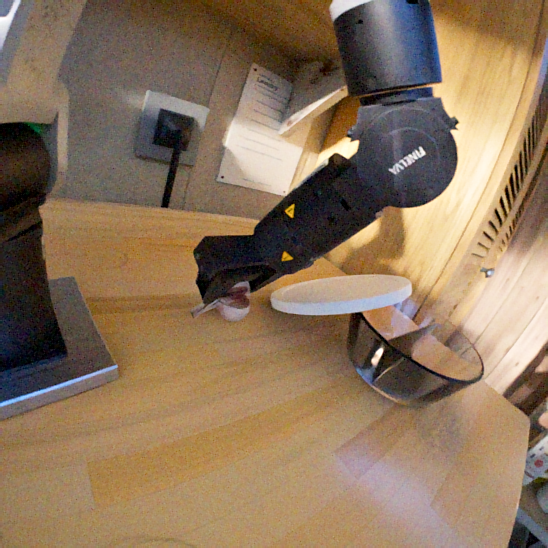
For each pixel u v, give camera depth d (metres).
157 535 0.095
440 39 0.372
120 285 0.274
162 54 0.352
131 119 0.388
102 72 0.318
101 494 0.101
